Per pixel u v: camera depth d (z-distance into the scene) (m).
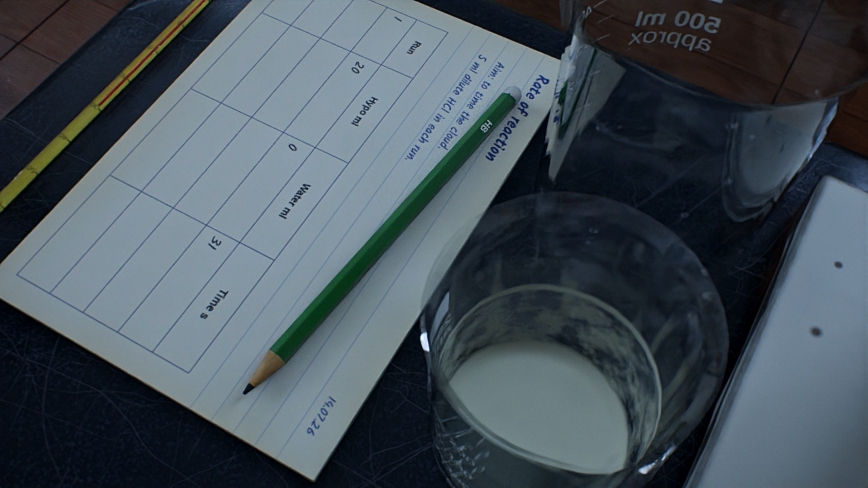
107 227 0.316
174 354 0.291
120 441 0.278
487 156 0.336
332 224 0.318
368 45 0.365
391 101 0.349
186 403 0.282
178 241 0.314
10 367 0.290
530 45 0.371
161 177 0.328
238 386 0.285
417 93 0.352
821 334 0.275
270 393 0.284
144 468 0.273
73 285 0.304
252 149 0.336
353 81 0.355
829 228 0.296
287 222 0.319
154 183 0.327
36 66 1.419
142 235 0.315
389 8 0.377
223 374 0.287
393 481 0.272
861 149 1.357
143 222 0.318
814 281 0.285
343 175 0.330
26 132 0.342
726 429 0.258
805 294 0.283
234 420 0.279
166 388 0.284
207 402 0.282
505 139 0.340
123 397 0.285
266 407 0.281
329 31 0.369
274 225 0.318
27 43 1.445
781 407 0.262
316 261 0.310
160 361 0.289
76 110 0.348
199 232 0.316
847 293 0.283
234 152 0.335
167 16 0.376
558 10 1.505
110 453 0.276
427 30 0.370
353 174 0.330
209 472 0.273
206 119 0.343
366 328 0.297
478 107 0.349
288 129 0.341
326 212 0.321
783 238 0.322
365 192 0.326
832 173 0.338
